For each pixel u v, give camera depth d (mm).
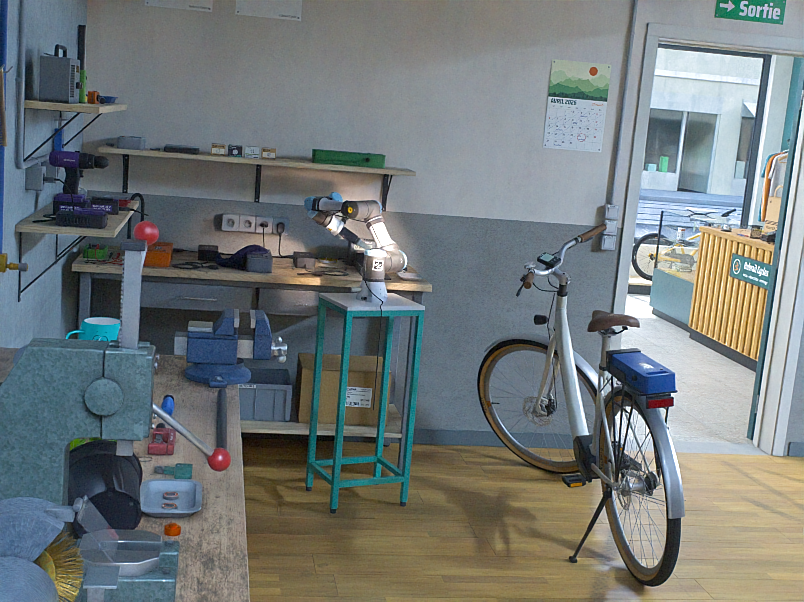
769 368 5829
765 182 10751
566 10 5166
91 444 1810
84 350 1521
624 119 5311
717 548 4405
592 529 4494
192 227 5075
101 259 4616
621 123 5289
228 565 1722
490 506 4657
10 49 3156
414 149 5174
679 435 6011
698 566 4204
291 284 4635
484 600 3746
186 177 5029
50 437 1535
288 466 4942
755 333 7788
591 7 5183
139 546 1633
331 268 4894
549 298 5420
